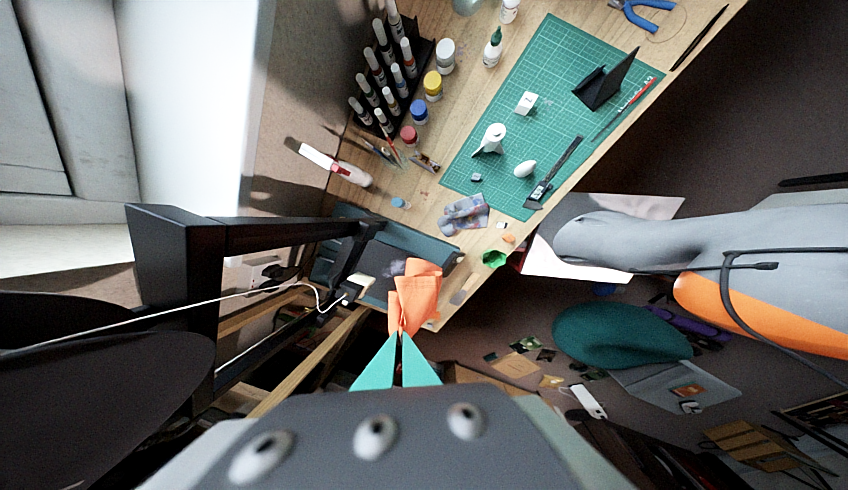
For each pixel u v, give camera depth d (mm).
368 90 367
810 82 803
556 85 386
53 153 256
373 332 1686
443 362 1850
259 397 362
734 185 981
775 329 205
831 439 1509
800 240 200
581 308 1266
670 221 344
